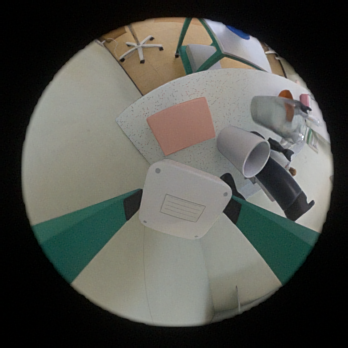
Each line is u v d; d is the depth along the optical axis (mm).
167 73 497
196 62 276
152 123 141
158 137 159
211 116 156
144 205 69
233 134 139
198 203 65
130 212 58
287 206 72
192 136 166
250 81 87
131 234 80
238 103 133
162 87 112
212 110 147
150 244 95
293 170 132
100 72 81
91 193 60
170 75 515
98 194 68
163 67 443
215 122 164
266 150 113
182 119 143
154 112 142
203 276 136
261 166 132
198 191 62
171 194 65
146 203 69
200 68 235
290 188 74
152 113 142
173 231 75
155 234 116
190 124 150
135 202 67
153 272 62
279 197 97
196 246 224
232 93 119
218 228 284
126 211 53
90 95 69
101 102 102
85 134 67
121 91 207
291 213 57
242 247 180
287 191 79
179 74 514
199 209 66
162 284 53
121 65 308
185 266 118
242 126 170
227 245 217
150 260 75
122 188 106
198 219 69
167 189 64
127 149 153
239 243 198
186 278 91
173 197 65
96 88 82
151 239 103
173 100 131
